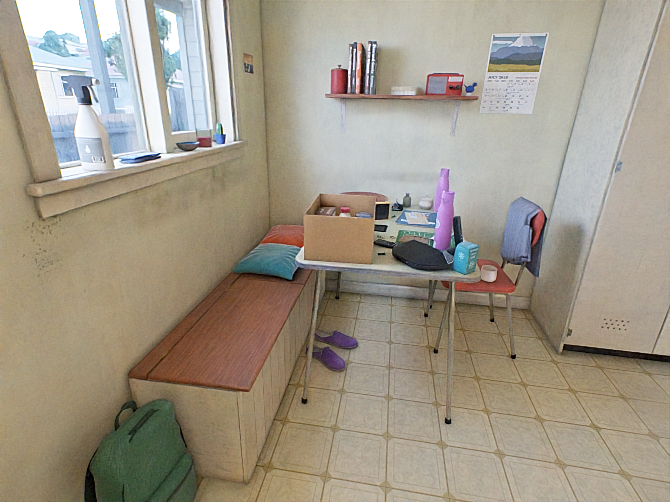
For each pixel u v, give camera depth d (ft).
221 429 4.366
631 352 7.125
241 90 6.895
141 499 3.672
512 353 7.008
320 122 8.078
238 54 6.664
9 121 2.856
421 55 7.334
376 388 6.210
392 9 7.146
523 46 7.020
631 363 7.017
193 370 4.346
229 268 6.953
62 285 3.411
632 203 6.010
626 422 5.703
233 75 6.420
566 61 7.004
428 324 8.065
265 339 4.935
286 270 6.558
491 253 8.489
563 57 6.990
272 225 9.113
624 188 5.951
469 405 5.913
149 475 3.750
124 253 4.161
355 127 7.998
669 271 6.286
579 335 6.929
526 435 5.412
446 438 5.320
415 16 7.127
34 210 3.095
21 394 3.121
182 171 5.073
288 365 6.171
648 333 6.711
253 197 7.885
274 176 8.668
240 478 4.607
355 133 8.041
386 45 7.369
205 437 4.455
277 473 4.766
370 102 7.777
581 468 4.957
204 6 5.987
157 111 4.772
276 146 8.415
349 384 6.284
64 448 3.595
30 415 3.218
